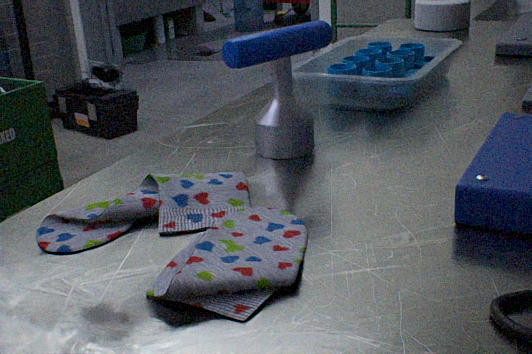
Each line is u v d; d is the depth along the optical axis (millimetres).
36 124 1938
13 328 358
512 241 419
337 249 421
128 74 4661
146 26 6172
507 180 433
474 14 1503
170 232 452
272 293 374
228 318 357
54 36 3737
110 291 388
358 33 2905
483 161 466
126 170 569
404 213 464
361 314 354
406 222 451
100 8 3638
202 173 553
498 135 514
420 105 701
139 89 4253
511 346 323
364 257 410
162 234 453
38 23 3758
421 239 428
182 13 5944
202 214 472
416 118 661
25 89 1886
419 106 698
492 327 337
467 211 435
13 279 407
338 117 677
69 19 3641
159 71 4698
